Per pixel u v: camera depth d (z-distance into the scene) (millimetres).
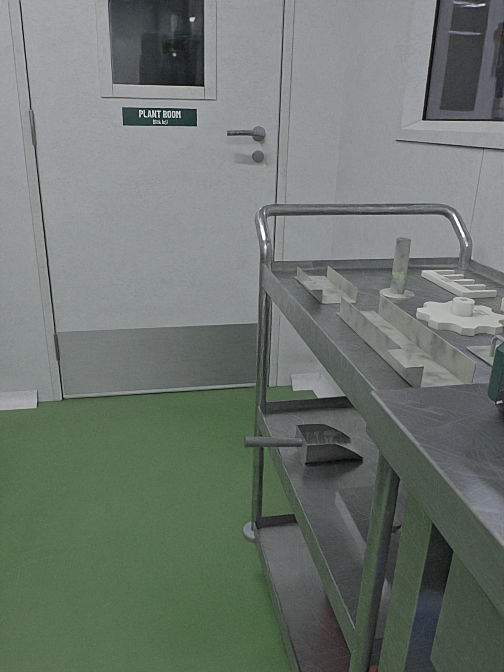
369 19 1748
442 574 438
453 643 384
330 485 968
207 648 1199
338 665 985
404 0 1518
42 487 1715
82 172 1943
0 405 2180
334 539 842
